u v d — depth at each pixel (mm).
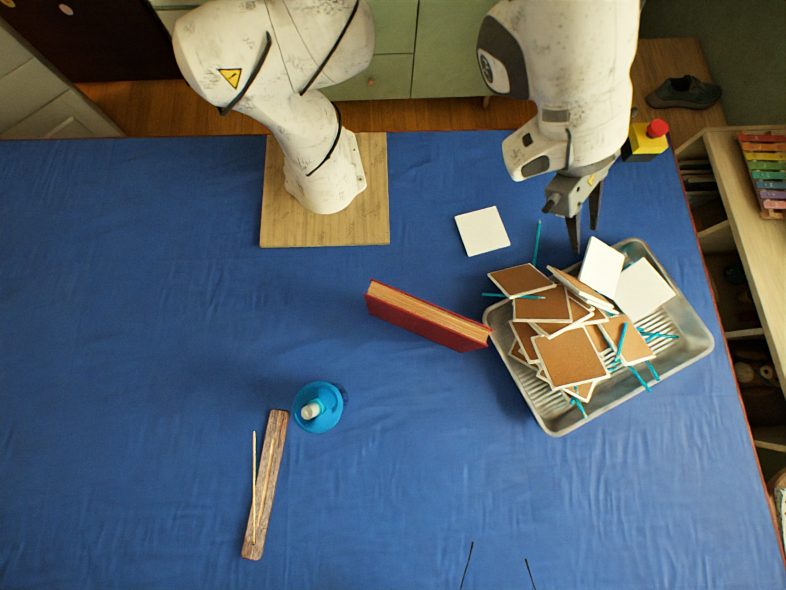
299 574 587
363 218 737
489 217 746
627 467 633
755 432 1019
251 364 672
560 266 728
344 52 413
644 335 687
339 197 710
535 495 620
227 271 719
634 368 675
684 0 1469
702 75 1351
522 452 637
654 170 787
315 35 390
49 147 788
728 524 611
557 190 400
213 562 590
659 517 613
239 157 786
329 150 577
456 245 738
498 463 632
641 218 757
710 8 1358
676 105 1301
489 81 394
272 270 720
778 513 864
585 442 642
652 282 684
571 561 595
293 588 581
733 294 1215
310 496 616
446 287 714
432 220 751
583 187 405
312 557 593
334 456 633
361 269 722
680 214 760
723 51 1315
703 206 1299
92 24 1547
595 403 642
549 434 608
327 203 710
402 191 768
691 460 636
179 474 623
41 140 792
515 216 756
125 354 675
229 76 397
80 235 735
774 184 953
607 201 767
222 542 597
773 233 947
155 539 597
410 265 725
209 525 603
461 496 618
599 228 750
